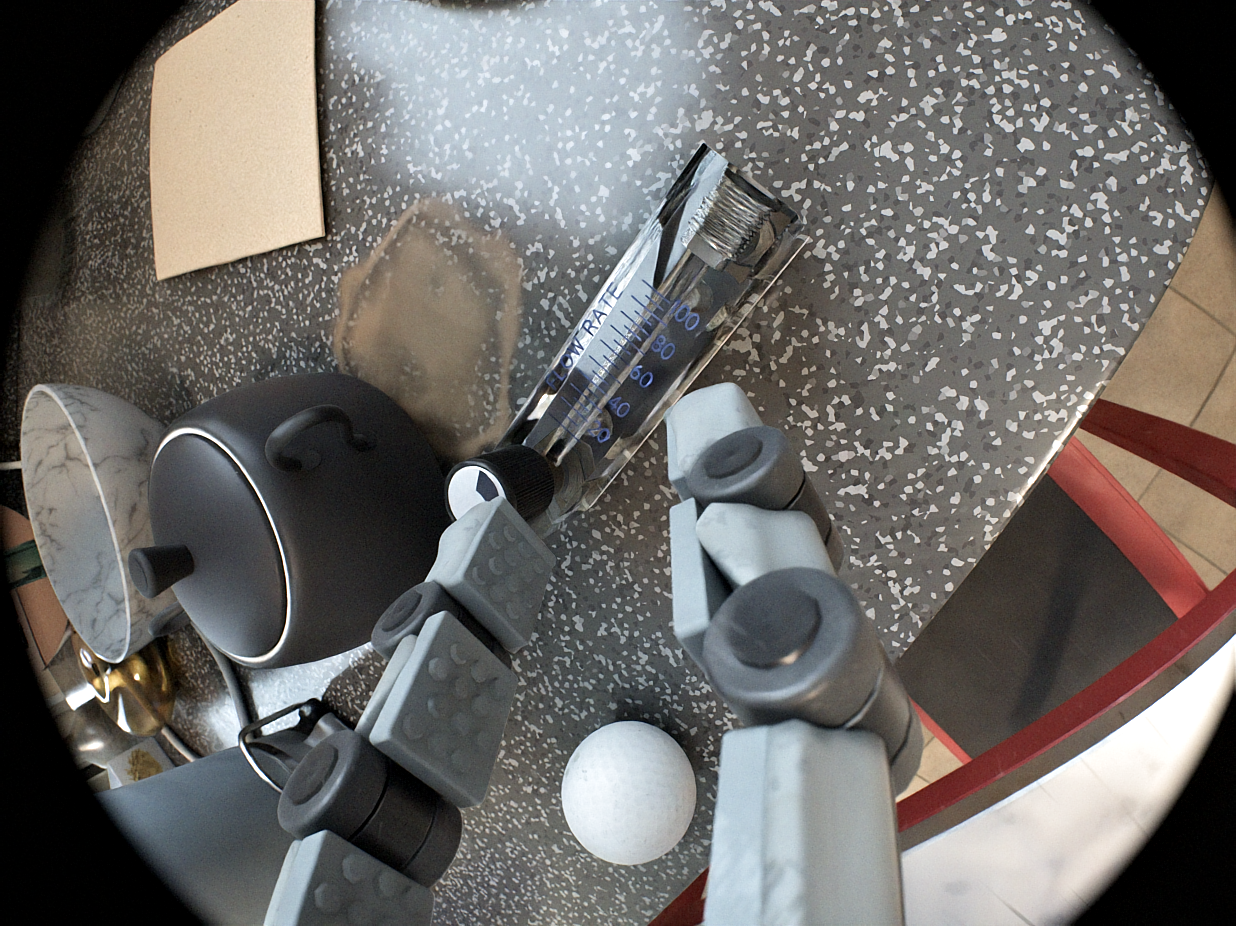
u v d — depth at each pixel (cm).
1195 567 81.2
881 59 12.4
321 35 18.3
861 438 14.4
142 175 24.1
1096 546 60.7
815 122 13.2
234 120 20.4
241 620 14.6
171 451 14.7
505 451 13.3
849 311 13.9
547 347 17.3
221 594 14.4
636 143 15.0
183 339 24.8
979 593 66.9
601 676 19.2
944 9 11.6
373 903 5.1
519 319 17.5
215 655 28.5
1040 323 12.3
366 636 17.1
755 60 13.4
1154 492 82.2
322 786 5.5
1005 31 11.2
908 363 13.6
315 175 19.0
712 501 6.1
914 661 71.7
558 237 16.4
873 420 14.2
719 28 13.6
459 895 25.6
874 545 14.8
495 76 16.1
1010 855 21.1
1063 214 11.6
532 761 21.3
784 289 14.4
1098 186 11.2
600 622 18.7
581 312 16.7
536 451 13.9
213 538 14.0
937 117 12.2
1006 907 21.5
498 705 7.6
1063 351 12.2
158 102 22.0
